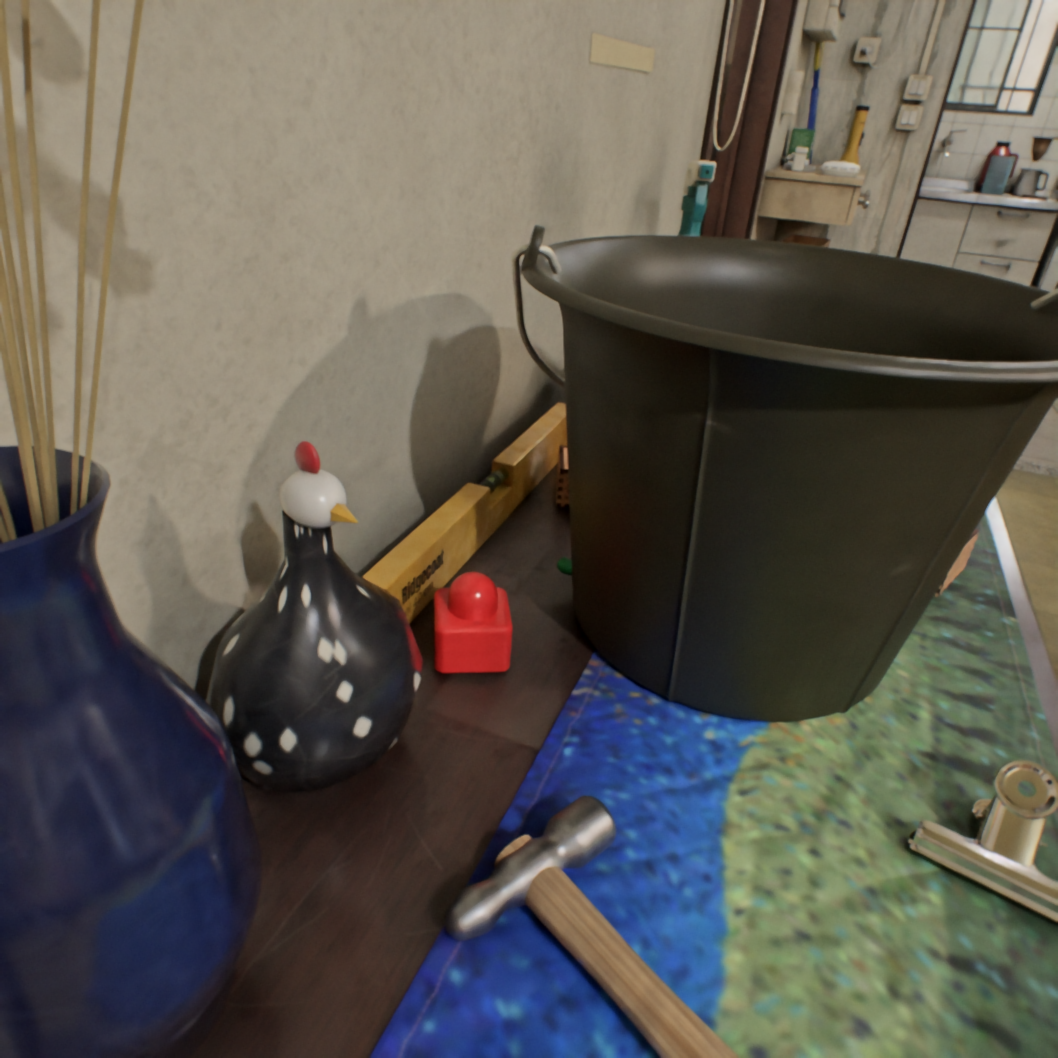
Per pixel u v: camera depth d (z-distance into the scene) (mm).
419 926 326
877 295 530
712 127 1285
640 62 870
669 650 436
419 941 321
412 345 547
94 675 202
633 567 425
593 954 302
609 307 337
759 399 331
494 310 665
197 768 229
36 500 174
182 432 363
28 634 185
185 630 399
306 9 370
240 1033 285
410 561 494
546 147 682
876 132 2668
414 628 510
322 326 444
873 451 333
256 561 441
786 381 319
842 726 452
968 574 621
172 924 221
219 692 344
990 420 333
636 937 328
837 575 377
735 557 381
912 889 358
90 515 185
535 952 319
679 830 379
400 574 481
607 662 490
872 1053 293
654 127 994
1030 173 4032
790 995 310
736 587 391
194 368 360
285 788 357
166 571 376
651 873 356
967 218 3985
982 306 477
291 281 409
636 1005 286
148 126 306
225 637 356
